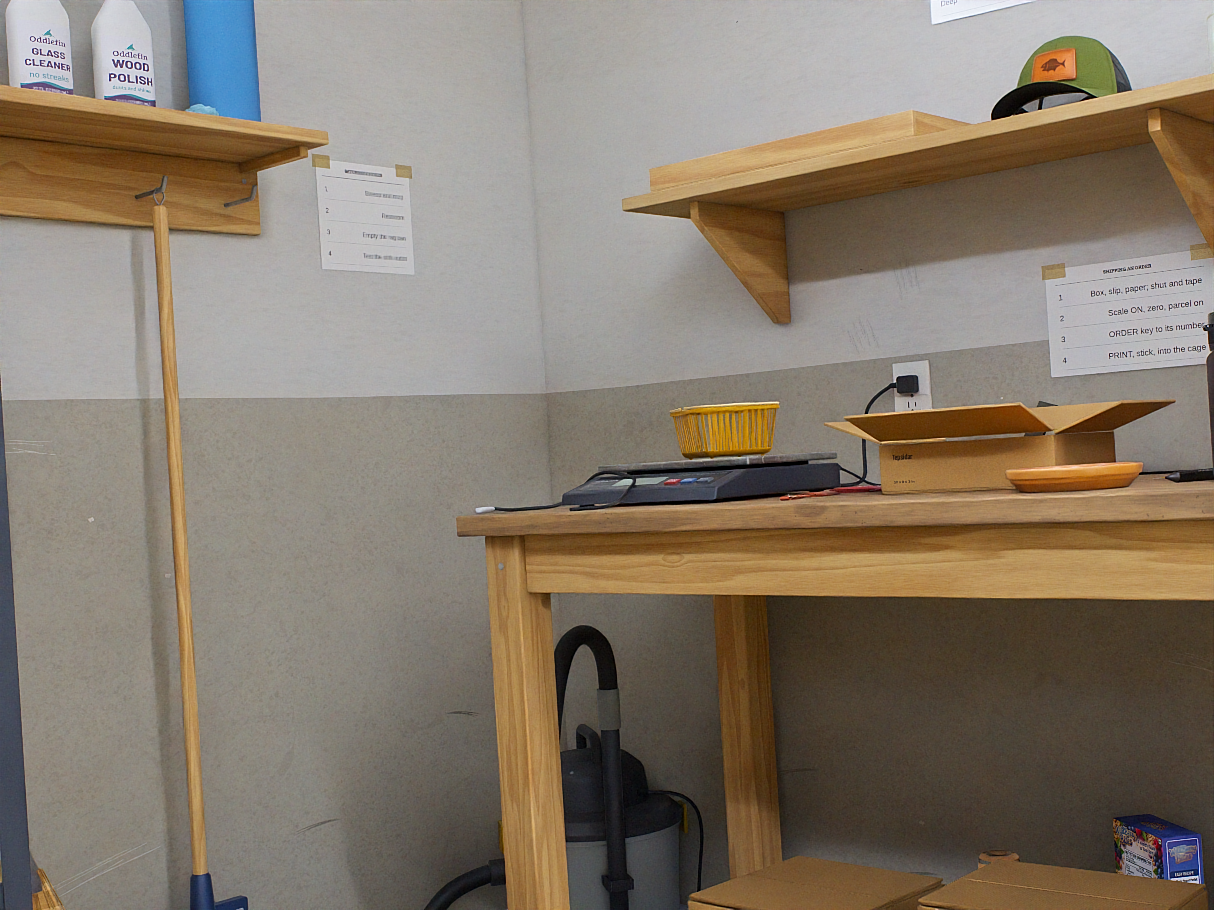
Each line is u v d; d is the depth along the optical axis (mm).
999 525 1877
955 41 2618
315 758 2807
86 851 2475
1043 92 2261
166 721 2590
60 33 2367
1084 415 2256
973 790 2650
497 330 3188
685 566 2202
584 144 3182
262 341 2765
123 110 2336
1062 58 2269
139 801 2547
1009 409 1981
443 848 3017
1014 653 2590
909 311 2696
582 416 3215
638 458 3119
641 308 3098
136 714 2550
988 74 2580
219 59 2584
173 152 2603
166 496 2610
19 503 2420
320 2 2895
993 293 2590
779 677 2910
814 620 2853
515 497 3203
